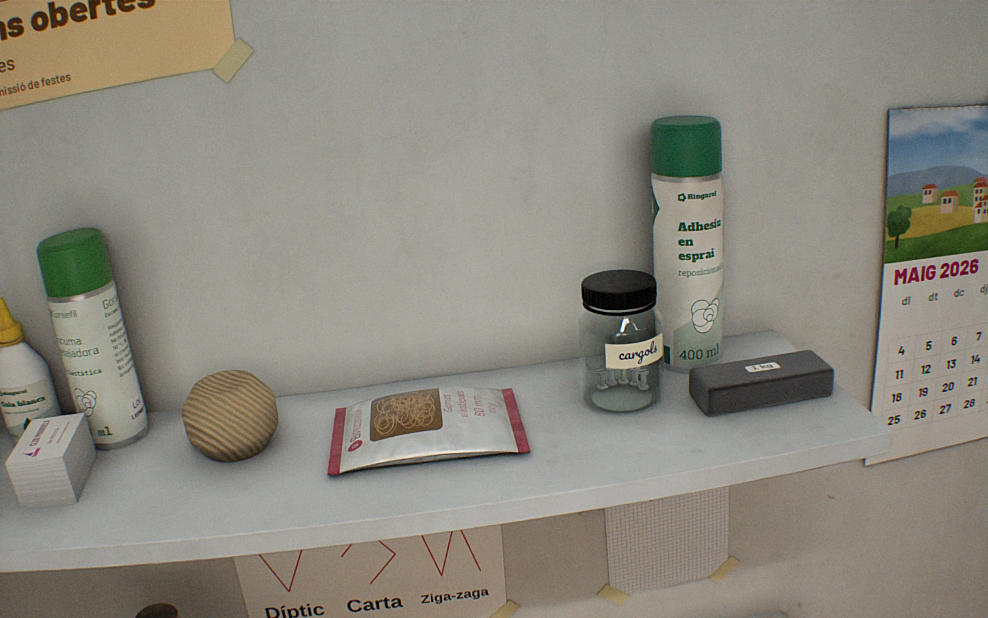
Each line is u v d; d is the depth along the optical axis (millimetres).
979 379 934
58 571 890
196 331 815
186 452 750
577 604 976
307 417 797
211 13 718
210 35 724
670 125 734
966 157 836
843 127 817
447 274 824
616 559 959
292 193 782
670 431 707
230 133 757
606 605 982
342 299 821
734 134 808
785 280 866
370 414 740
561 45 763
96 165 751
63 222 764
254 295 810
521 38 757
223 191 774
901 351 905
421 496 652
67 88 723
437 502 642
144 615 741
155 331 811
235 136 758
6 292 779
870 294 884
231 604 926
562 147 795
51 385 780
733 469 650
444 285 828
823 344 897
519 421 738
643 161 808
